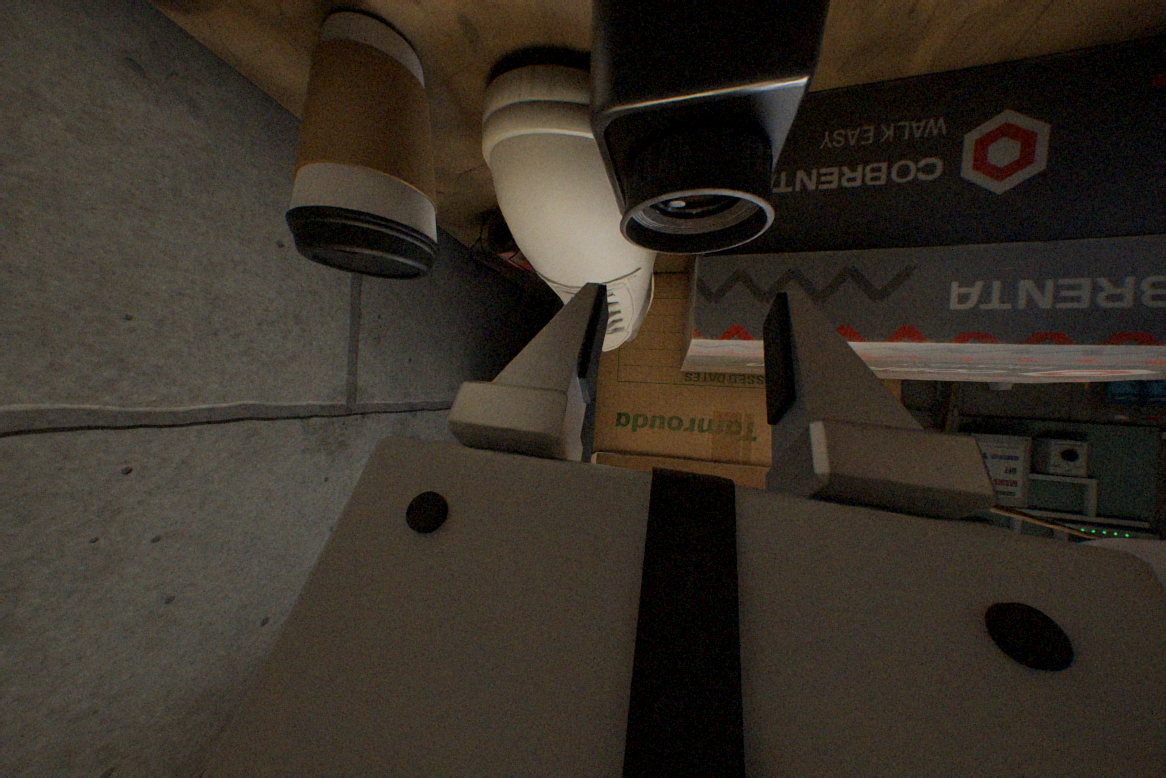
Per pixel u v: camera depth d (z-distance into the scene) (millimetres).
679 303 502
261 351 243
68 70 167
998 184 187
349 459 314
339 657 51
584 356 89
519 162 198
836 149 203
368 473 65
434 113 238
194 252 208
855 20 170
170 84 197
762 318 207
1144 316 172
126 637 193
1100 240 175
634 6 109
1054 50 182
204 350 214
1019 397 1971
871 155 200
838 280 198
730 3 103
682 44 106
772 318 93
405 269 207
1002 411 1985
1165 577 126
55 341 165
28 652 165
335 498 303
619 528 55
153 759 207
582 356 90
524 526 57
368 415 331
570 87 186
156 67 192
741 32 102
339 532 60
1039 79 185
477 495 60
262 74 219
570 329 91
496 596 52
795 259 203
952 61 188
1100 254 175
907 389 2074
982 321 184
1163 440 1859
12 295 155
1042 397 1952
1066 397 1933
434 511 58
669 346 504
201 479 216
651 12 108
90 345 175
